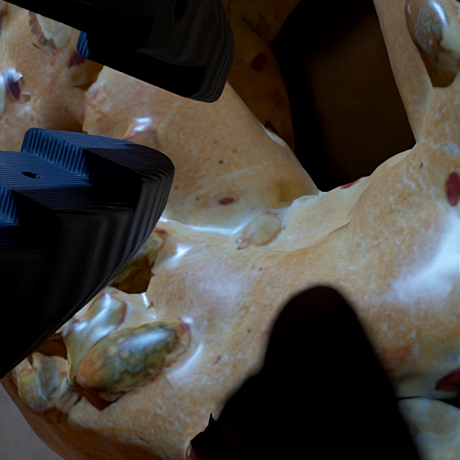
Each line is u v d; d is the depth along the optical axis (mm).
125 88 125
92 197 89
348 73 140
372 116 138
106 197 90
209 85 94
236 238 120
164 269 119
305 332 107
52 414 118
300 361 106
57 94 126
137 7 80
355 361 104
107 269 91
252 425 107
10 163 92
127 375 113
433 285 102
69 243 85
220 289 115
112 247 90
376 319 103
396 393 103
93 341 116
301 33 143
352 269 109
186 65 90
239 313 113
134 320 118
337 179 139
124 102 124
